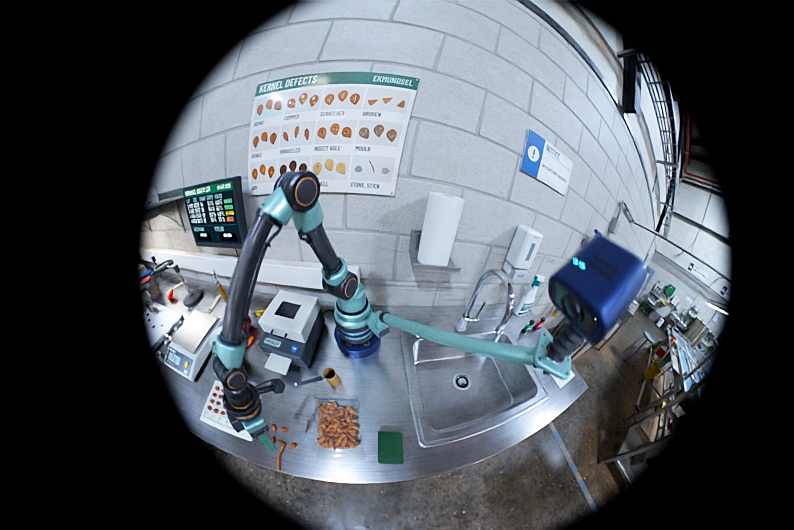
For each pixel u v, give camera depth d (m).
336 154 0.396
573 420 0.803
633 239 1.283
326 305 0.645
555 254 0.872
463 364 0.725
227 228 0.296
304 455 0.147
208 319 0.228
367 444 0.243
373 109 0.347
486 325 0.764
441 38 0.221
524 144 0.504
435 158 0.489
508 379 0.631
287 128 0.283
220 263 0.354
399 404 0.380
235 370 0.085
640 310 3.373
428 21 0.166
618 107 0.351
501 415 0.374
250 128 0.214
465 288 0.819
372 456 0.216
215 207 0.237
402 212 0.564
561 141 0.506
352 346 0.476
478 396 0.574
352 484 0.338
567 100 0.381
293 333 0.354
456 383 0.626
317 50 0.153
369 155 0.429
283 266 0.484
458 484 0.451
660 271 2.696
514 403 0.526
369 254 0.614
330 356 0.451
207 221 0.236
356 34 0.157
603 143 0.518
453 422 0.457
